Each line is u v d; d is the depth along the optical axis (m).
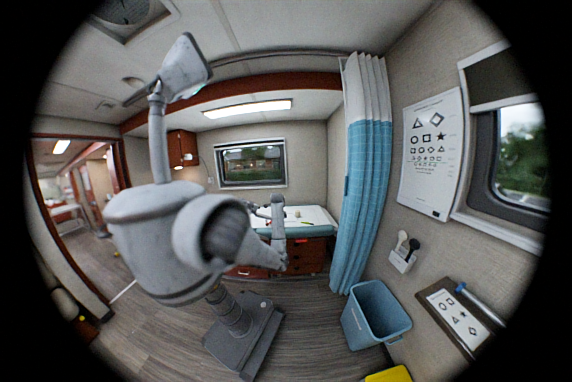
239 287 0.996
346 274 0.703
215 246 0.203
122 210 0.136
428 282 0.280
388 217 0.605
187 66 0.233
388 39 0.307
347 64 0.462
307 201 1.604
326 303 0.802
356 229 0.635
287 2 0.210
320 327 0.598
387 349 0.299
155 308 0.545
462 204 0.216
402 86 0.389
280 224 0.575
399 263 0.432
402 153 0.489
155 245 0.172
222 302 0.388
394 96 0.457
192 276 0.228
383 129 0.483
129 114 0.645
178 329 0.455
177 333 0.422
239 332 0.436
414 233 0.413
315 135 1.403
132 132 0.798
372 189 0.553
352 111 0.525
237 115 1.073
